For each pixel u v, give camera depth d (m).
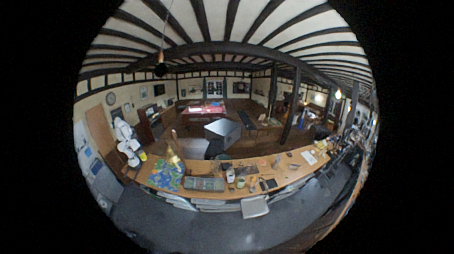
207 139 2.908
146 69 2.399
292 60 1.704
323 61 1.023
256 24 0.781
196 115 3.542
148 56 1.414
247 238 0.520
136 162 0.745
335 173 0.985
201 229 0.689
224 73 5.572
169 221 0.669
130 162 0.672
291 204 0.951
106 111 0.890
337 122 3.090
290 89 6.122
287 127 2.571
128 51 0.745
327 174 0.709
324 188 0.849
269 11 0.439
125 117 1.677
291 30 0.675
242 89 6.021
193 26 0.866
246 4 0.421
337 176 0.844
